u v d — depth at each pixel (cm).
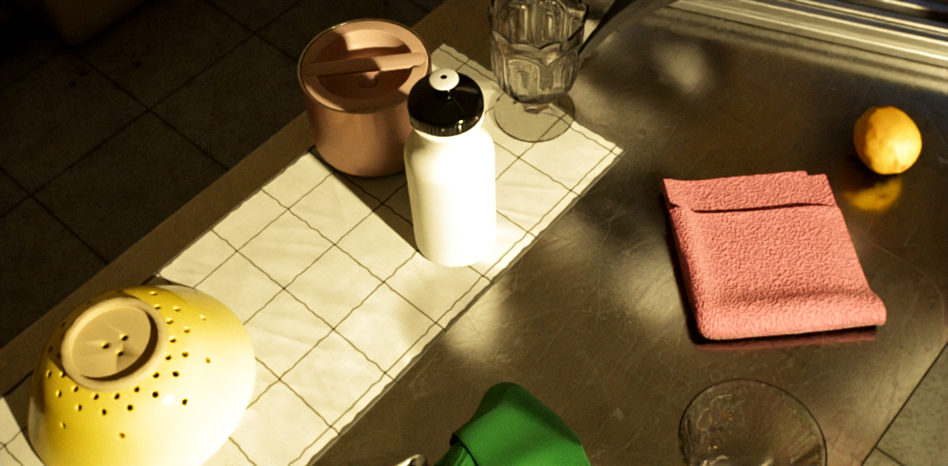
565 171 92.3
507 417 74.7
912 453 158.0
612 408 78.4
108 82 214.0
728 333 80.2
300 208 91.2
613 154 93.2
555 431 73.8
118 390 73.6
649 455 76.0
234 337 81.1
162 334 75.5
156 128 205.6
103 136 205.0
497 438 73.3
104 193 196.3
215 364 77.6
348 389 80.3
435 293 85.2
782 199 88.4
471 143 75.6
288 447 77.7
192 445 76.1
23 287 184.2
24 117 209.2
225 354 79.0
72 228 191.6
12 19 227.1
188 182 196.9
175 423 74.9
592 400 78.8
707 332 80.3
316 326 83.8
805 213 86.6
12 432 79.5
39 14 219.2
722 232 85.9
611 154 93.2
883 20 98.0
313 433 78.3
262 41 219.1
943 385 164.5
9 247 189.7
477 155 76.4
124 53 218.9
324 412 79.3
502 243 87.9
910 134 86.7
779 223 86.2
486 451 72.6
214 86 211.8
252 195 92.3
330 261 87.6
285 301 85.4
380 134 86.9
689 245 83.9
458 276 86.1
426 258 87.3
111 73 215.5
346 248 88.4
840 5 99.0
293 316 84.5
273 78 212.4
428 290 85.4
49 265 186.9
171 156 201.1
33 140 205.3
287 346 82.9
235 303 85.5
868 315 79.9
